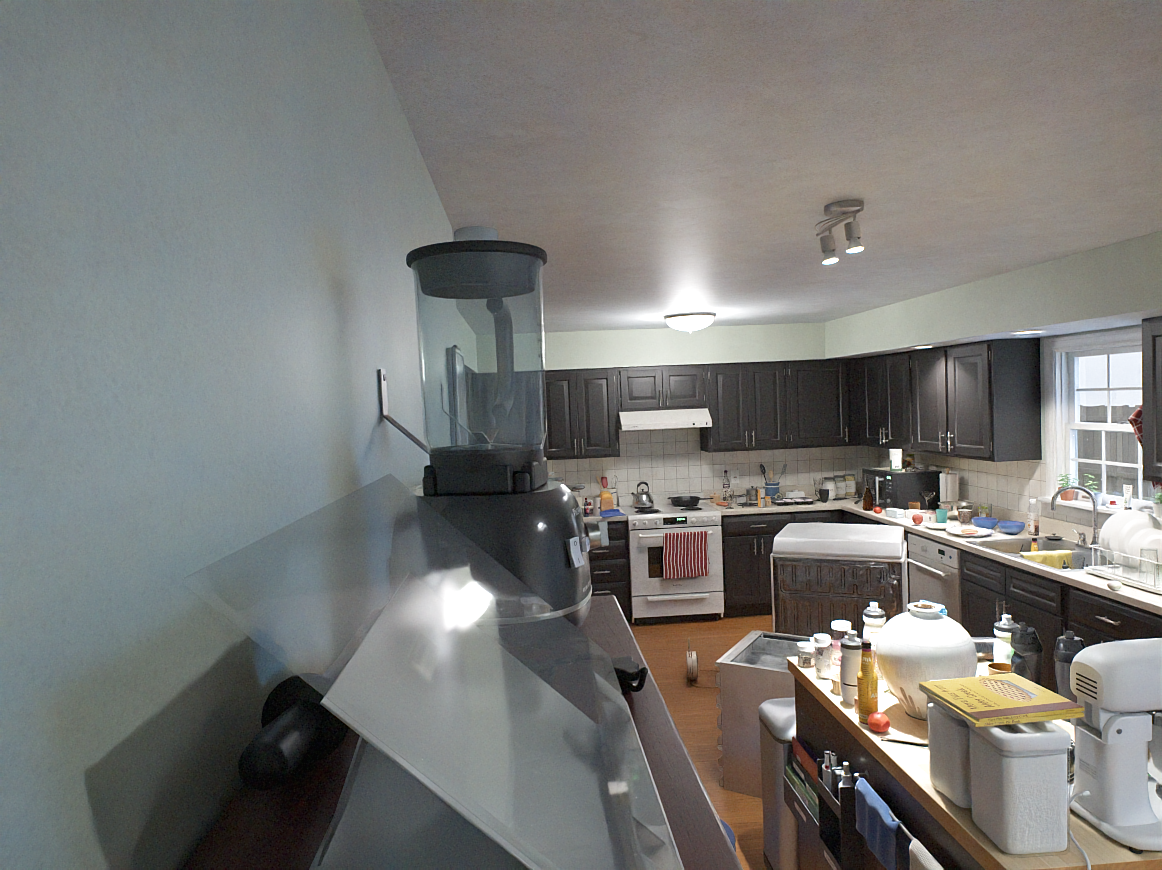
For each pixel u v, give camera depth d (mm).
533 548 765
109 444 389
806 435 6527
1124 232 3047
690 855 418
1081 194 2394
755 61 1338
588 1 1113
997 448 4697
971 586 4465
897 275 3947
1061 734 1480
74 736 348
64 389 353
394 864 419
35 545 327
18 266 324
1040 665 2142
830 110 1587
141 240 431
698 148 1794
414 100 1444
